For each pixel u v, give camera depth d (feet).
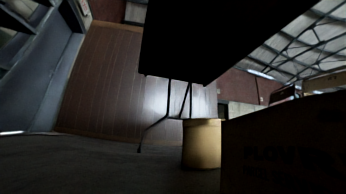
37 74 5.624
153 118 8.218
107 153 2.204
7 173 0.959
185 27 2.455
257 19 2.054
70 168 0.996
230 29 2.390
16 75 4.869
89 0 7.696
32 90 5.500
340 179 0.319
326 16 20.311
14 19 3.048
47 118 5.942
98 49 8.406
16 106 5.034
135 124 7.768
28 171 0.943
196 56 3.054
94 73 7.857
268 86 34.571
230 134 0.756
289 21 1.813
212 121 1.717
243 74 32.213
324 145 0.338
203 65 3.740
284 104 0.456
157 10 2.089
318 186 0.344
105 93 7.738
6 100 4.743
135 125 7.750
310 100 0.373
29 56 5.191
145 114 8.142
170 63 3.729
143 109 8.198
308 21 21.358
